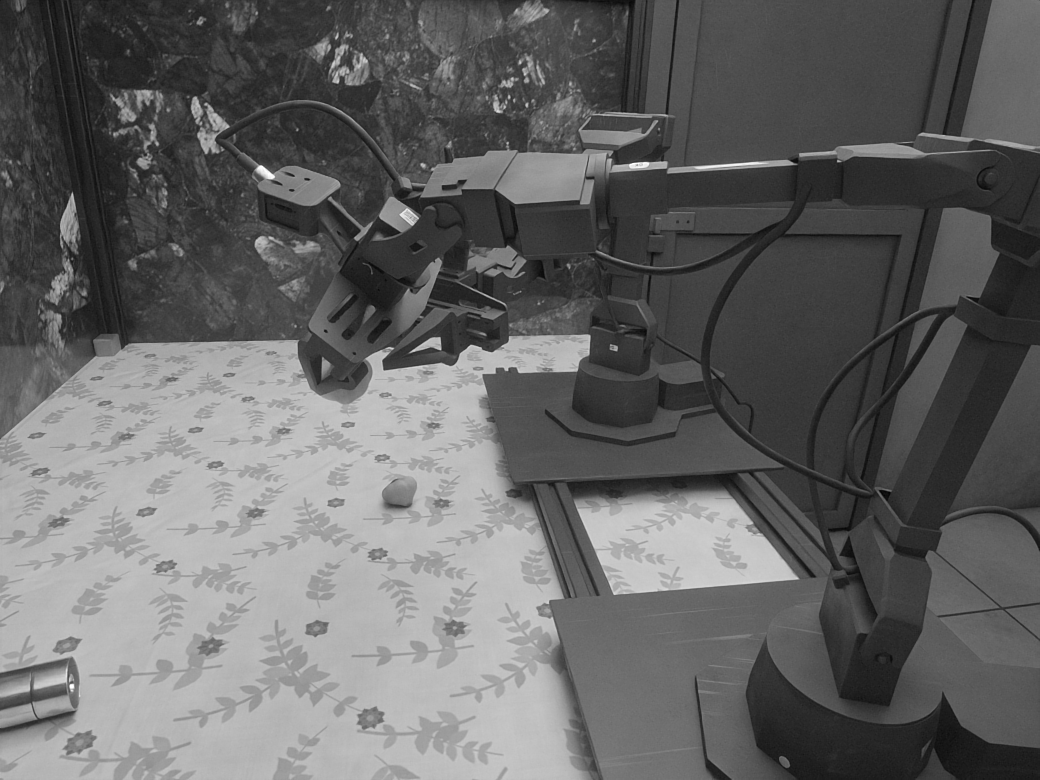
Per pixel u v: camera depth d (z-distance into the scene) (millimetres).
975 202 347
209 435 1092
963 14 1801
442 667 662
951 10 1792
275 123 1358
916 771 493
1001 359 399
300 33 1307
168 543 827
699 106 1787
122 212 1374
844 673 473
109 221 1376
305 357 524
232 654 667
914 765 481
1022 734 484
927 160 345
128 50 1272
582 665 609
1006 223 403
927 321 2190
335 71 1340
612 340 1048
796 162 401
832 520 2372
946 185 347
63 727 580
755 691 542
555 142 1454
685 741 538
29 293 1149
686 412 1099
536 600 757
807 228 1952
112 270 1398
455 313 649
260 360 1404
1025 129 2002
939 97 1875
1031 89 1959
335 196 500
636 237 993
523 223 410
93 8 1239
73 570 773
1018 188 346
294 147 1380
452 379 1343
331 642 687
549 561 822
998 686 526
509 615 733
